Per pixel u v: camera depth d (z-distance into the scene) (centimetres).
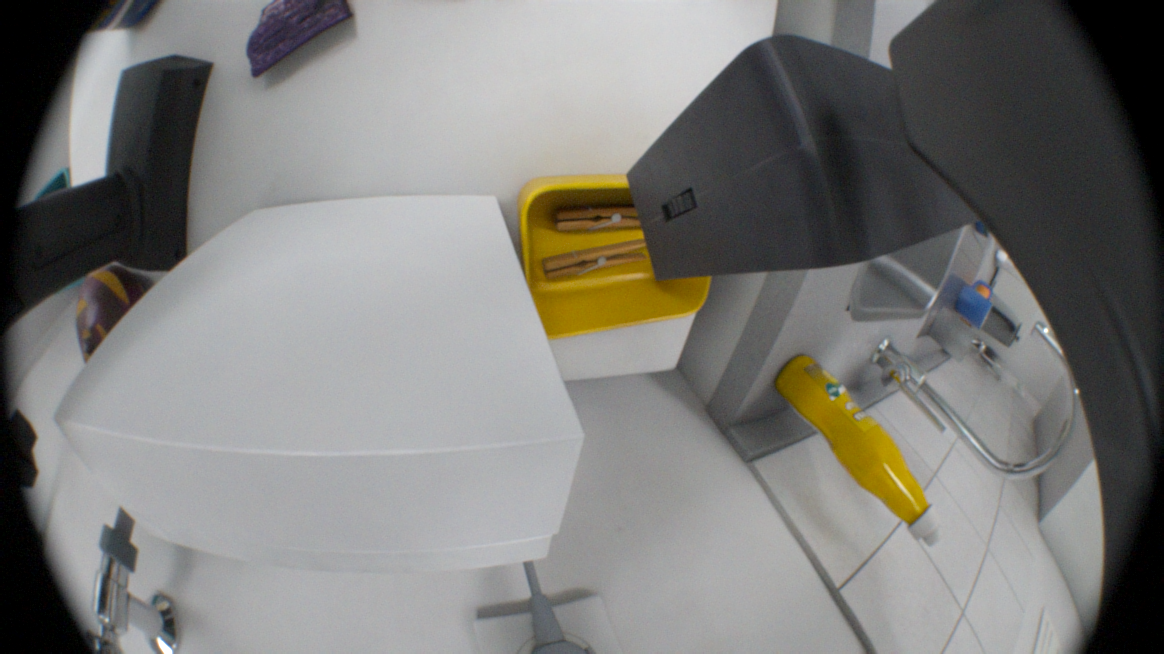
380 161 15.2
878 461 19.3
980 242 40.4
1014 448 32.9
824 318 27.5
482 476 5.4
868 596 16.7
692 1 14.0
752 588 19.6
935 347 61.9
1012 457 30.5
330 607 13.2
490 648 13.9
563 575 19.8
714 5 14.4
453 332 7.1
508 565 19.7
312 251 9.3
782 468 29.0
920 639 11.3
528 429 5.4
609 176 18.2
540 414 5.7
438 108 14.7
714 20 15.1
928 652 9.8
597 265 22.2
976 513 21.6
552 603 17.9
